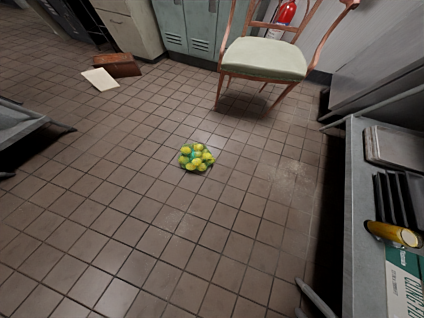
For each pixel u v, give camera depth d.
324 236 0.652
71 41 1.369
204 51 1.080
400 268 0.396
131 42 1.073
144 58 1.240
